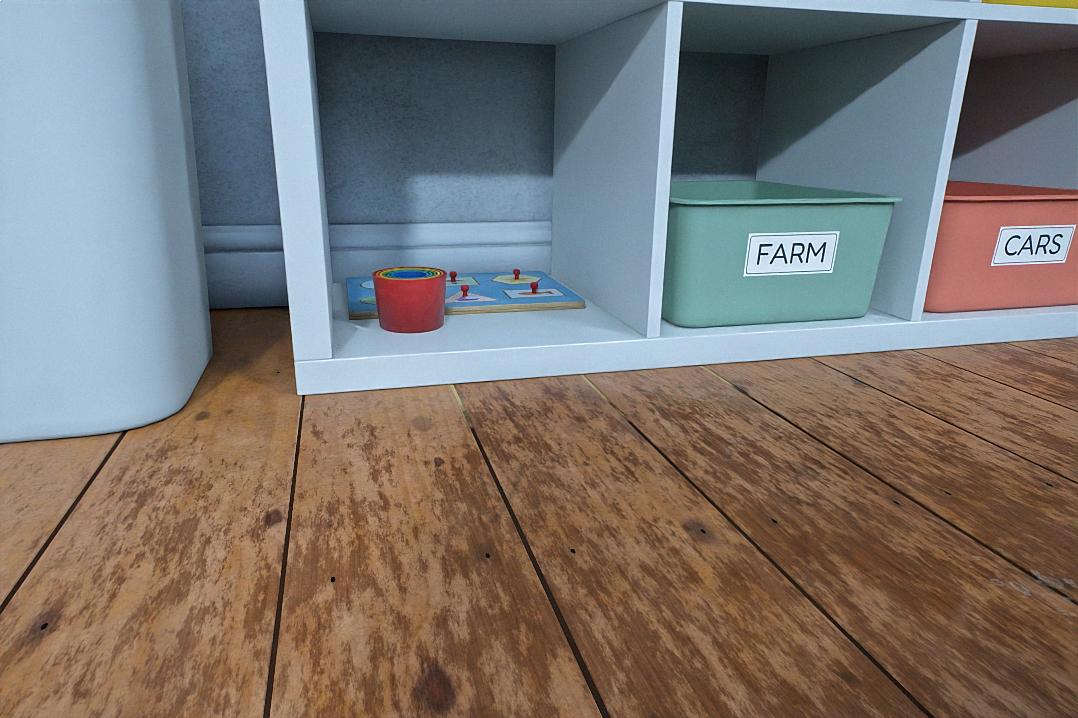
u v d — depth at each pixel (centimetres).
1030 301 96.2
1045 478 56.3
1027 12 80.6
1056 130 106.7
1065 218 92.9
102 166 55.2
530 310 91.1
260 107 98.7
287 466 55.9
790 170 110.4
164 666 35.1
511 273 110.4
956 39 80.3
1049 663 36.4
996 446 62.0
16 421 58.5
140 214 58.3
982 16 79.3
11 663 35.2
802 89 106.5
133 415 61.6
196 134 97.6
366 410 67.5
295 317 68.5
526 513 49.6
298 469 55.4
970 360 86.1
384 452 58.7
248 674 34.6
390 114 103.4
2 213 53.7
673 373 79.4
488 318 87.2
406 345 75.5
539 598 40.5
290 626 37.9
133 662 35.3
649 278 78.0
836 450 60.6
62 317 57.0
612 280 88.7
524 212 112.9
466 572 42.8
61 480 53.3
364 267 107.1
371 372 72.0
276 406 68.0
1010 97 113.4
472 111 106.3
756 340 83.3
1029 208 90.8
